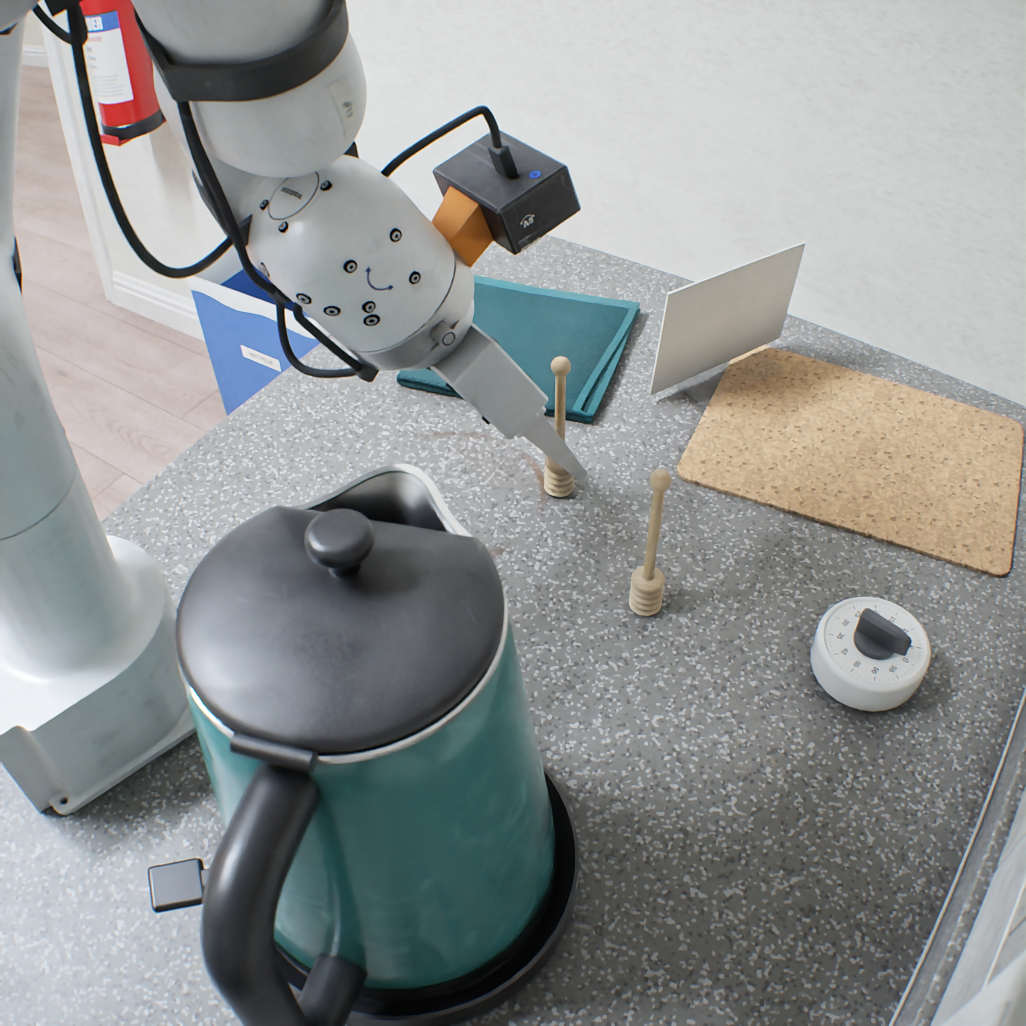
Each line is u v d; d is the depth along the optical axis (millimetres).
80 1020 440
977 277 1254
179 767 553
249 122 386
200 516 696
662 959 471
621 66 1364
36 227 2952
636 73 1359
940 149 1172
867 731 562
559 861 495
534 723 574
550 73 1438
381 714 319
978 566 645
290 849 307
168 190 2152
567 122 1481
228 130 391
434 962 416
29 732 481
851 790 535
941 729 560
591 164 1508
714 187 1413
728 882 500
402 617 342
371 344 504
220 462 736
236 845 298
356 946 401
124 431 2191
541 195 501
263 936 292
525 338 817
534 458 731
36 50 4190
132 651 518
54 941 471
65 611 487
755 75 1258
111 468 2104
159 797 538
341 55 389
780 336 836
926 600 630
